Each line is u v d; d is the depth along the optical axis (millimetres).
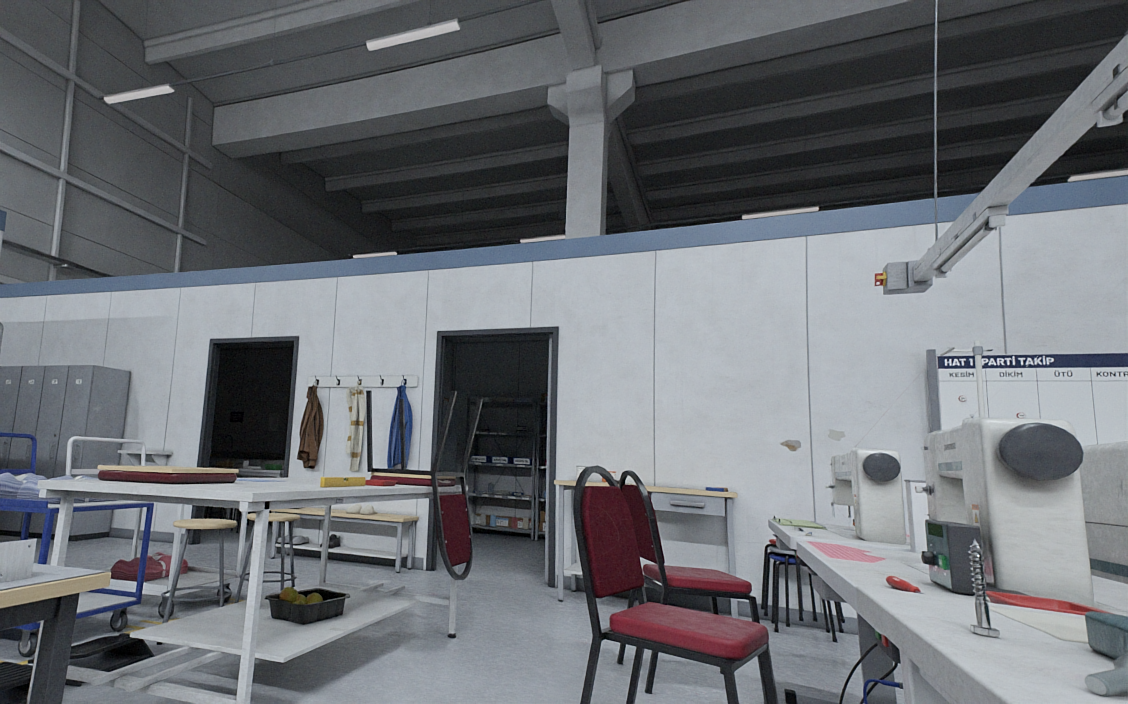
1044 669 505
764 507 4954
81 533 7096
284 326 6911
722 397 5161
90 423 7179
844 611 4700
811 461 4885
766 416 5031
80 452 7089
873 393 4807
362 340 6511
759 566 4917
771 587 4873
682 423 5243
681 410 5259
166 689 2191
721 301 5264
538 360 9718
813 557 1646
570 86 9797
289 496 2249
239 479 3153
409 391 6224
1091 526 2154
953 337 4691
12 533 7351
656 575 3236
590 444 5492
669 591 3097
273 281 7051
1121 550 2010
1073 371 4354
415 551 5969
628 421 5401
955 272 4741
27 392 7524
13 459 7447
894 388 4767
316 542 6386
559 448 5587
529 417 9648
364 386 6406
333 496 2506
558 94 10317
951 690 516
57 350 8158
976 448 1252
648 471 5289
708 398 5197
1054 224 4593
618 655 3432
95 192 10499
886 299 4861
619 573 2289
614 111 10149
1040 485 1185
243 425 11670
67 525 2492
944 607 741
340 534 6296
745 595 3092
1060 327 4503
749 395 5093
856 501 2325
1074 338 4471
